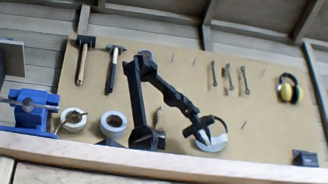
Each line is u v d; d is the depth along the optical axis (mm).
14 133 1030
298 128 1775
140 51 1988
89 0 2306
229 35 2251
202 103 1854
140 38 2197
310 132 1760
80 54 2018
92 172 1029
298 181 954
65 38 2175
